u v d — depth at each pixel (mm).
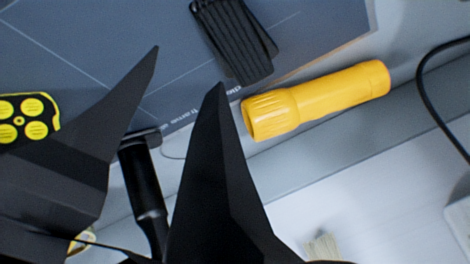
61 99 400
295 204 642
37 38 328
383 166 612
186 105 479
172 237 160
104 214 679
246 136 600
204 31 365
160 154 562
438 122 529
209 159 154
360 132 619
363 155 609
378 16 450
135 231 704
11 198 93
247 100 494
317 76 518
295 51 456
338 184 627
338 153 622
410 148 606
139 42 368
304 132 648
